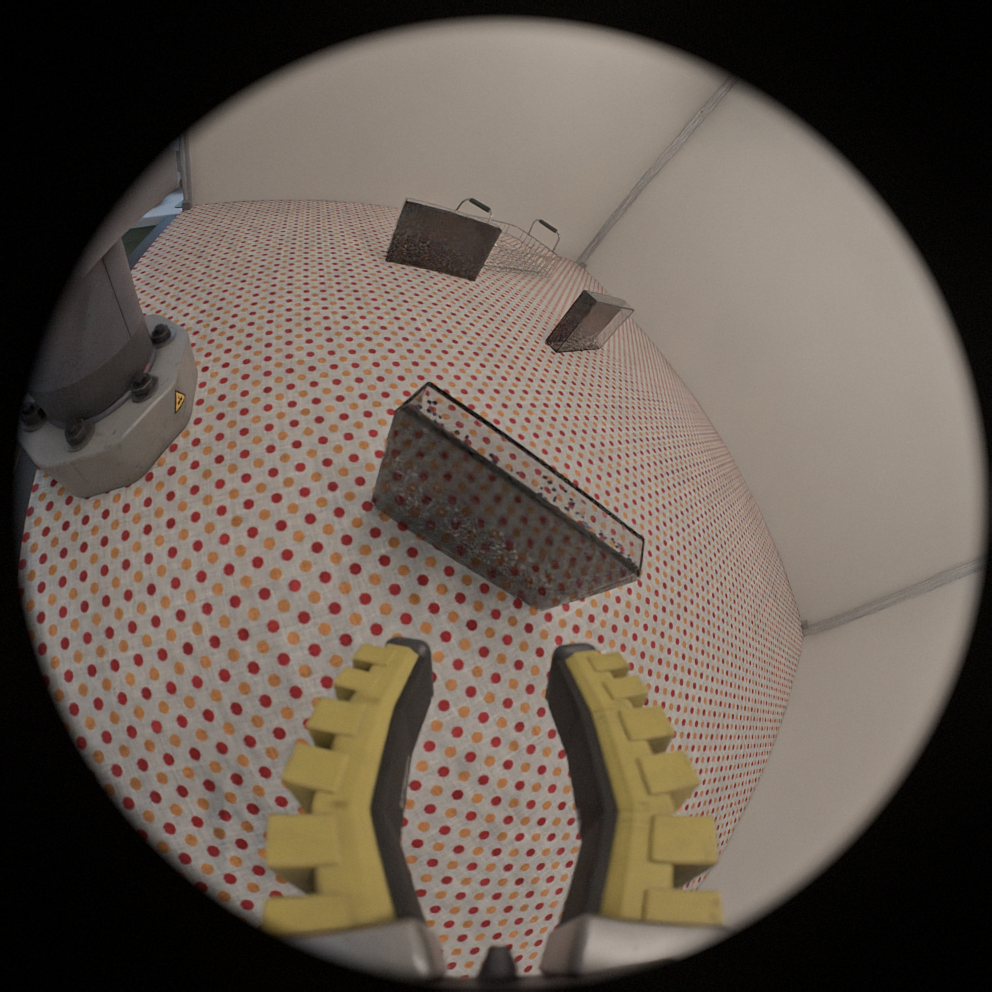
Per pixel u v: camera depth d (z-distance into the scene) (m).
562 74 0.266
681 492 0.455
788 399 0.540
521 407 0.355
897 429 0.318
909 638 0.241
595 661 0.077
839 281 0.328
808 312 0.425
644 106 0.341
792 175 0.282
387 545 0.217
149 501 0.136
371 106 0.262
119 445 0.103
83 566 0.089
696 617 0.344
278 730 0.129
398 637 0.083
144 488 0.135
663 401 0.597
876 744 0.160
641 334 0.784
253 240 0.284
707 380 0.706
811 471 0.528
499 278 0.517
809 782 0.201
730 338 0.618
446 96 0.287
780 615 0.500
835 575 0.493
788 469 0.579
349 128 0.290
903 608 0.305
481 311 0.422
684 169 0.485
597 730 0.055
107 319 0.069
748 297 0.537
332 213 0.407
